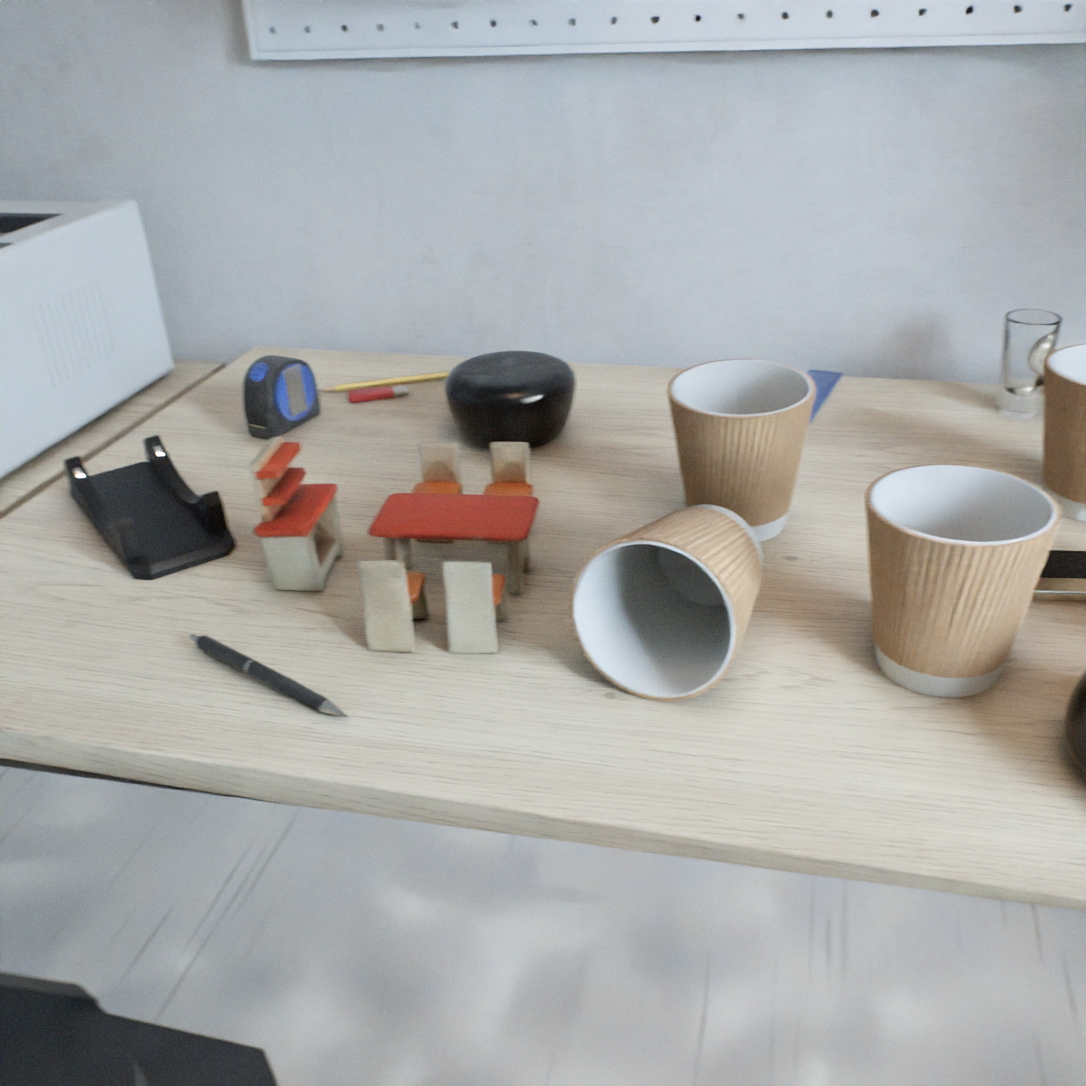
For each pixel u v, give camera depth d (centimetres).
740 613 62.5
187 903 48.7
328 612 76.4
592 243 114.6
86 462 100.7
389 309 124.3
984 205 103.1
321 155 117.7
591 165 110.8
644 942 45.7
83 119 123.0
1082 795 57.6
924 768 59.9
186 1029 43.0
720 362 83.4
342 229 121.1
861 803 57.8
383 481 94.4
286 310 127.8
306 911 48.0
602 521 86.3
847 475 91.5
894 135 102.3
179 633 75.0
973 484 66.9
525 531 74.4
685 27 100.2
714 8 98.8
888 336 111.2
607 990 43.7
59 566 83.9
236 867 50.5
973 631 61.9
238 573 81.7
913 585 61.7
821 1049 41.1
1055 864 53.5
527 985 44.1
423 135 113.8
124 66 118.8
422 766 61.9
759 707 65.2
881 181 104.5
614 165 110.2
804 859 55.0
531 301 119.4
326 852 51.0
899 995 42.9
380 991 44.2
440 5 104.8
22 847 52.2
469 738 63.8
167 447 102.9
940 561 59.7
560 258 116.3
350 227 120.8
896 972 43.9
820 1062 40.6
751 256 111.0
